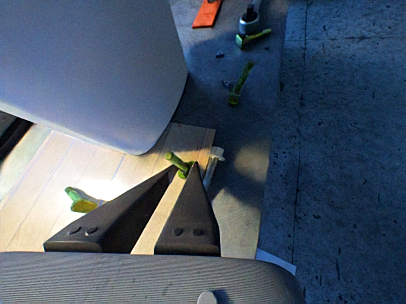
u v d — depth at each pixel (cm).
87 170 24.0
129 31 12.9
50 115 11.3
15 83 8.8
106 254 5.2
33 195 24.3
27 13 7.8
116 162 23.4
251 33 28.9
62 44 9.4
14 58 8.2
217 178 19.4
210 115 23.6
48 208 22.7
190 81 27.6
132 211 8.4
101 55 11.5
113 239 6.8
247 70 17.8
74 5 9.1
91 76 11.5
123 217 7.7
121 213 7.9
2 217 23.8
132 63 14.1
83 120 12.9
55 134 29.1
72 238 6.3
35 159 27.5
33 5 7.8
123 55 13.0
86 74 11.2
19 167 28.1
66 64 10.0
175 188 19.7
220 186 18.9
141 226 9.3
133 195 9.9
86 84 11.5
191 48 31.4
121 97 14.5
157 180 12.6
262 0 32.9
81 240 6.1
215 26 32.7
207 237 6.0
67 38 9.5
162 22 17.1
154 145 23.2
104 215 7.7
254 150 19.9
